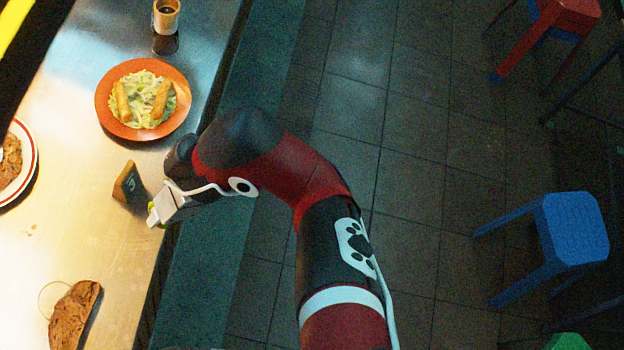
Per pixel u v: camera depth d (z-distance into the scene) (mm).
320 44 2544
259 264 2022
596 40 3100
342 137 2346
